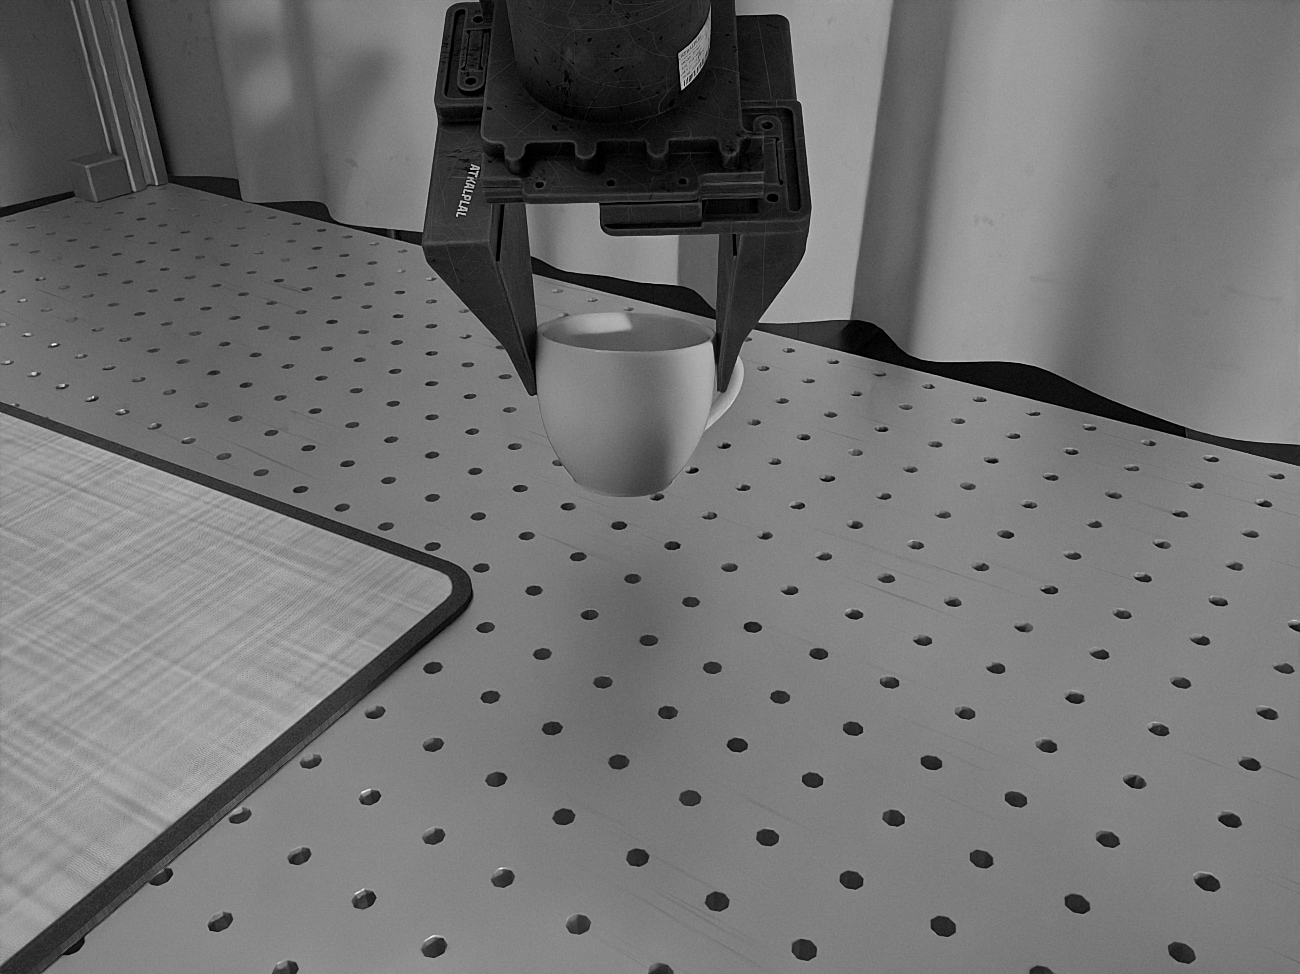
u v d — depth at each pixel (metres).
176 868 0.305
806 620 0.390
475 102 0.356
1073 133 0.500
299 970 0.277
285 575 0.413
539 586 0.411
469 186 0.346
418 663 0.375
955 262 0.537
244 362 0.580
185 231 0.762
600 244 0.665
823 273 0.596
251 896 0.296
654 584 0.410
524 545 0.433
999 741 0.339
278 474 0.482
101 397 0.549
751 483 0.468
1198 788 0.322
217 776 0.329
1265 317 0.464
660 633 0.386
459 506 0.458
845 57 0.538
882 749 0.337
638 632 0.386
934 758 0.335
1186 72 0.455
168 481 0.473
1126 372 0.515
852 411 0.521
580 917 0.290
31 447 0.500
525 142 0.322
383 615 0.392
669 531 0.439
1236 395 0.483
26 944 0.281
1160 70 0.463
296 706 0.353
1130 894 0.291
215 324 0.623
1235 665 0.366
